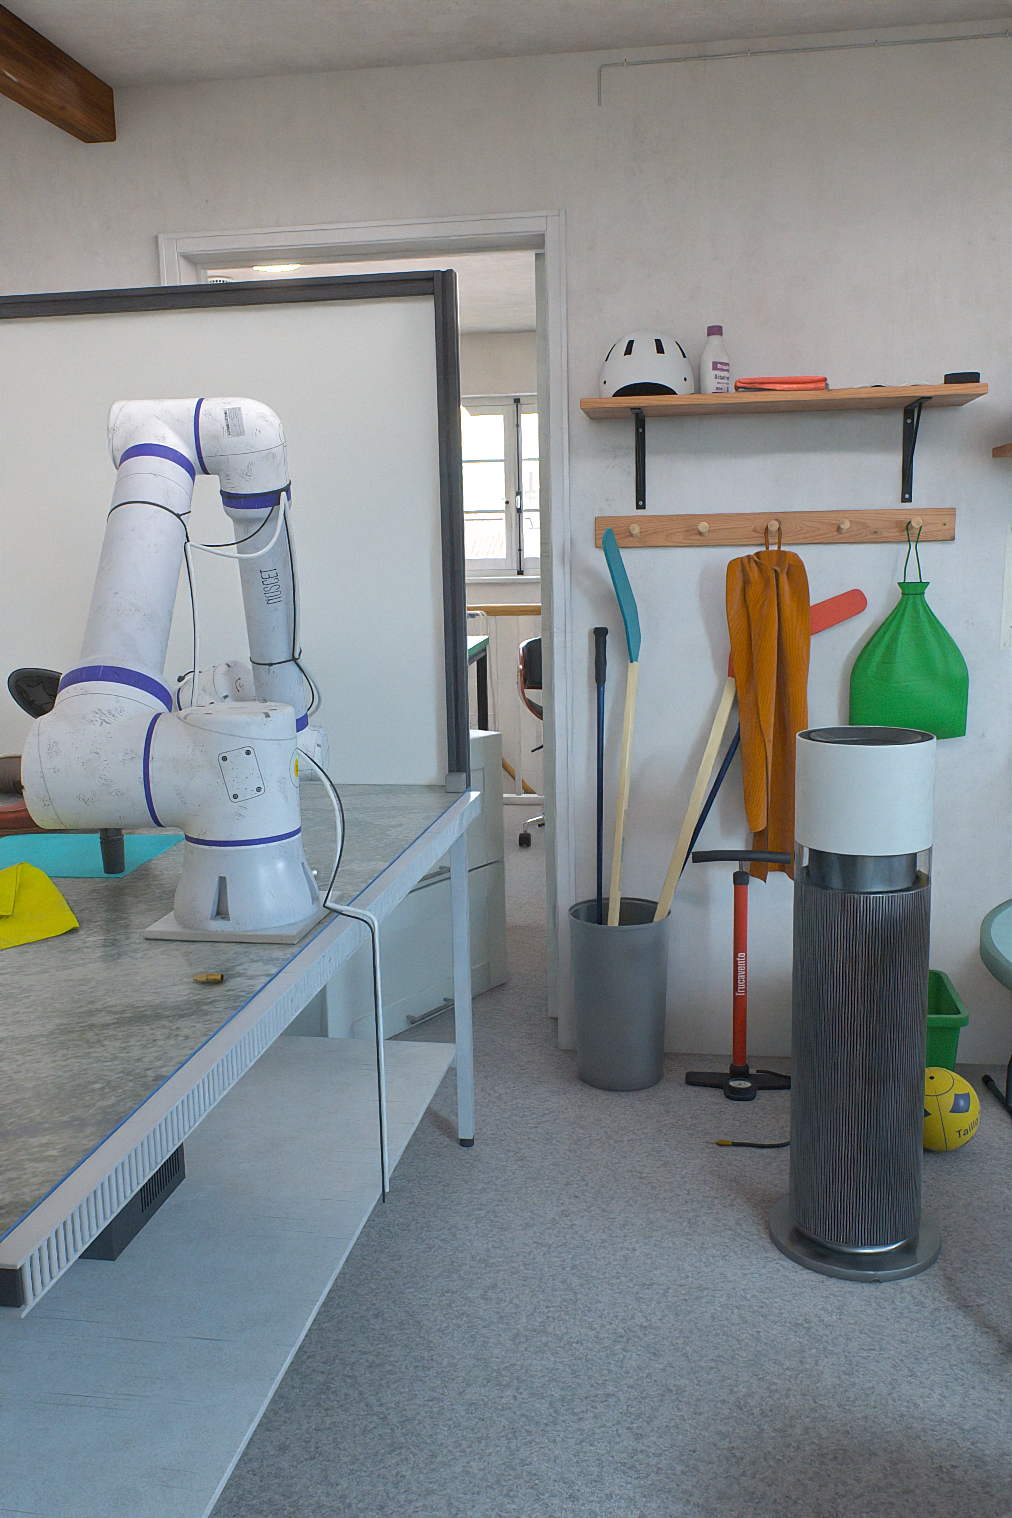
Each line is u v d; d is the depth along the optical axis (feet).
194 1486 5.001
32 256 10.655
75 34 9.223
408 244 10.295
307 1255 6.604
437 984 11.909
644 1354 6.943
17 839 7.644
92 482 9.142
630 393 9.997
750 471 10.095
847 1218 7.646
